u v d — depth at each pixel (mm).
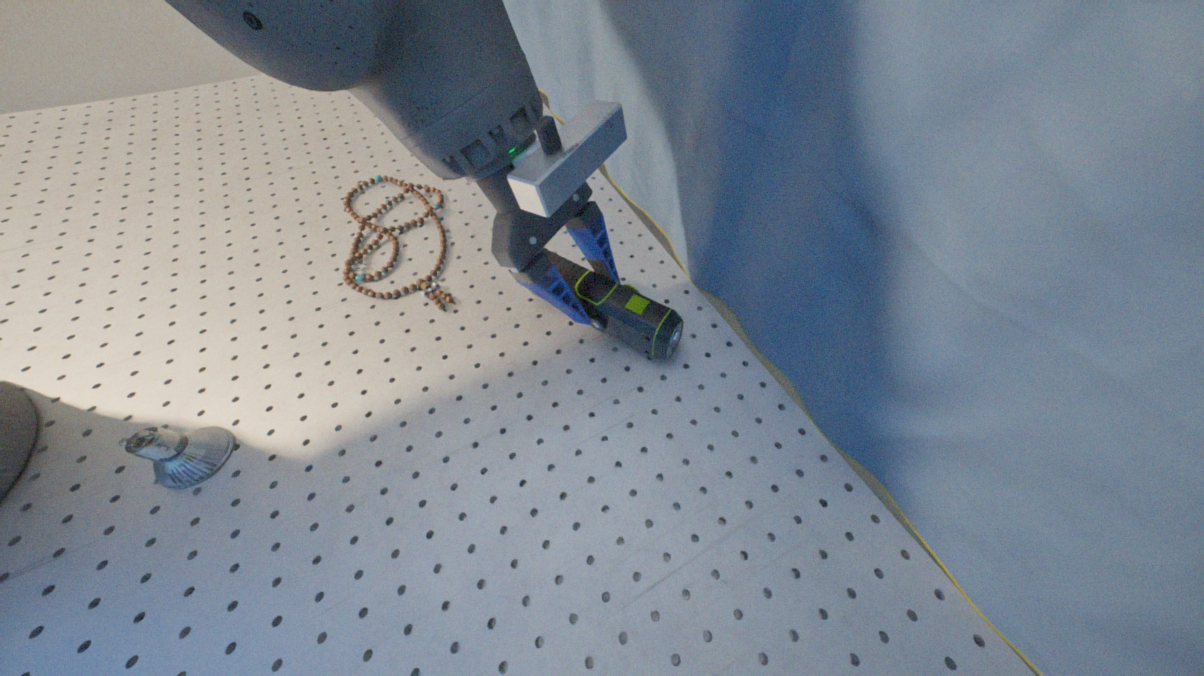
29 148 625
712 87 307
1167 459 178
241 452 373
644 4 352
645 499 336
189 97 701
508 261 327
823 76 237
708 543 318
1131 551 202
